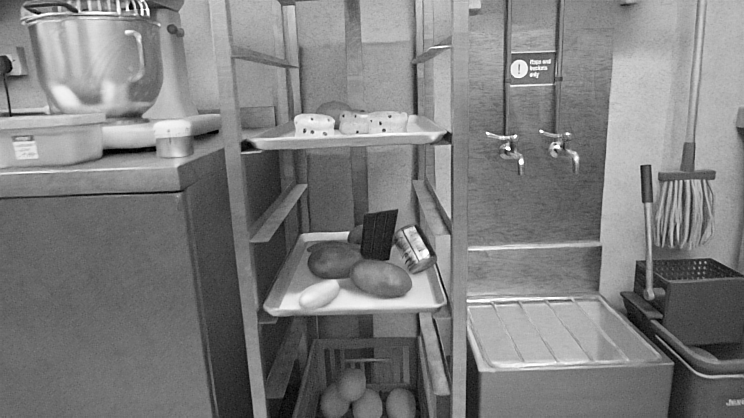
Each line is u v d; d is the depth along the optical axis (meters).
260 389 0.879
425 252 0.994
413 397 1.242
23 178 0.744
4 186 0.747
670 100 1.446
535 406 1.183
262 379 0.875
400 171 1.514
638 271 1.481
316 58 1.440
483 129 1.476
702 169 1.494
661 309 1.360
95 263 0.785
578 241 1.552
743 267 1.490
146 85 0.966
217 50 0.742
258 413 0.891
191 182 0.789
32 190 0.748
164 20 1.166
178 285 0.791
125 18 0.902
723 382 1.157
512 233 1.550
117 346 0.820
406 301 0.903
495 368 1.168
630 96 1.447
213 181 0.895
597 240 1.550
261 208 1.250
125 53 0.914
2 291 0.800
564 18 1.400
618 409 1.181
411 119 1.215
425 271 1.045
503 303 1.511
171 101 1.203
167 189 0.743
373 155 1.504
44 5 0.813
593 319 1.502
